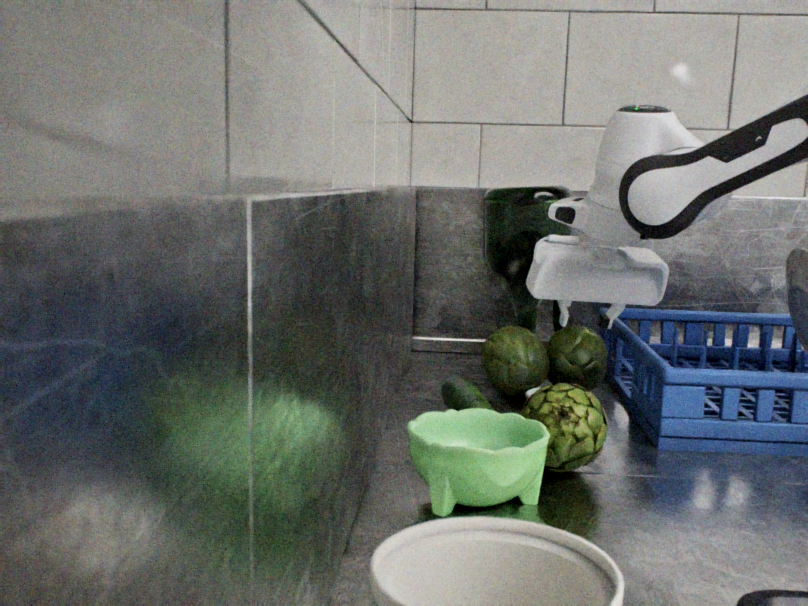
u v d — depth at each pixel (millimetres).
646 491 856
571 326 1215
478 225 1576
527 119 1553
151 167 290
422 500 814
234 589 347
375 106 964
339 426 634
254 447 371
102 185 252
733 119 1528
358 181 839
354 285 687
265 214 374
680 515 796
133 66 271
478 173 1580
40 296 178
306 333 484
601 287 1179
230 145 384
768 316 1434
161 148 299
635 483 878
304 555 507
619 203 1030
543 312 1598
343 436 659
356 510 767
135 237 228
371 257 804
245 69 404
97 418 208
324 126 630
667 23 1506
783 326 1572
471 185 1583
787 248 1545
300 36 529
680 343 1522
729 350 1451
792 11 1488
